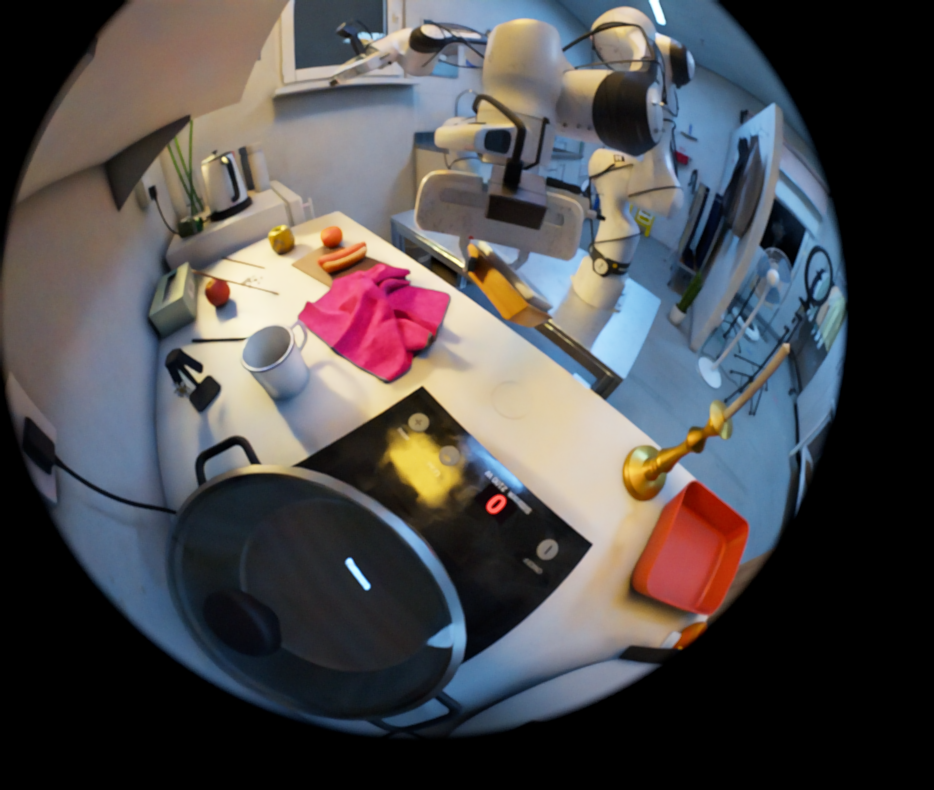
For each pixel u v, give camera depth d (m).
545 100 0.188
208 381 0.353
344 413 0.339
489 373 0.388
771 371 0.071
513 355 0.411
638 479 0.221
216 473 0.247
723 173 1.333
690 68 0.140
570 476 0.259
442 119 1.485
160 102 0.157
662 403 1.012
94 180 0.177
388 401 0.355
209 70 0.156
